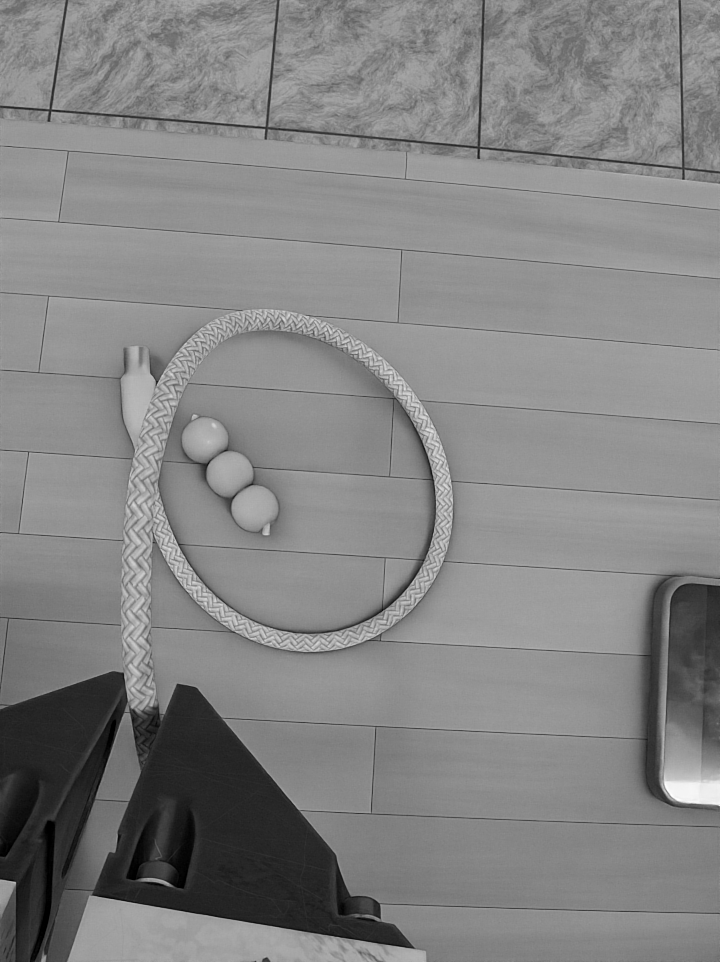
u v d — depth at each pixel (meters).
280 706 0.241
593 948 0.236
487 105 1.249
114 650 0.240
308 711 0.241
